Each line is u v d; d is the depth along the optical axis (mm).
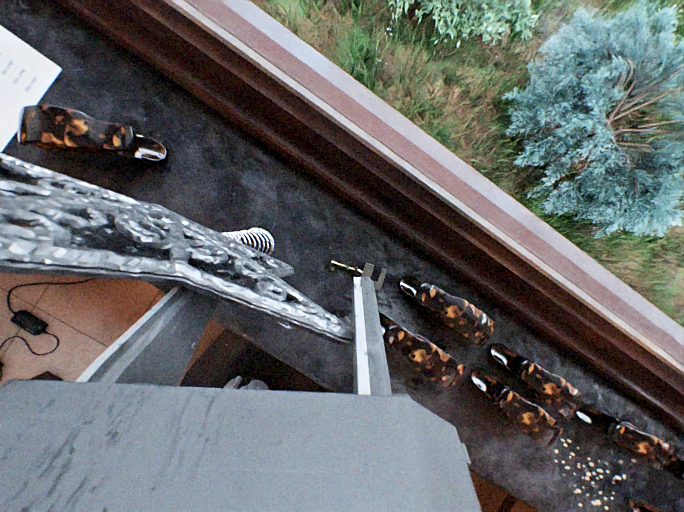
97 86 251
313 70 204
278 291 96
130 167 258
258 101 222
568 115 1087
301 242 278
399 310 292
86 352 960
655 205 1079
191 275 76
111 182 256
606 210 1046
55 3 244
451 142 1184
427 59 1126
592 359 284
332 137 206
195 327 105
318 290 282
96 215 71
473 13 1096
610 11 1261
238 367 851
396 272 290
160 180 261
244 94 226
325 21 1119
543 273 220
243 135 267
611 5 1219
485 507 1157
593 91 923
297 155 243
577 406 271
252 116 236
